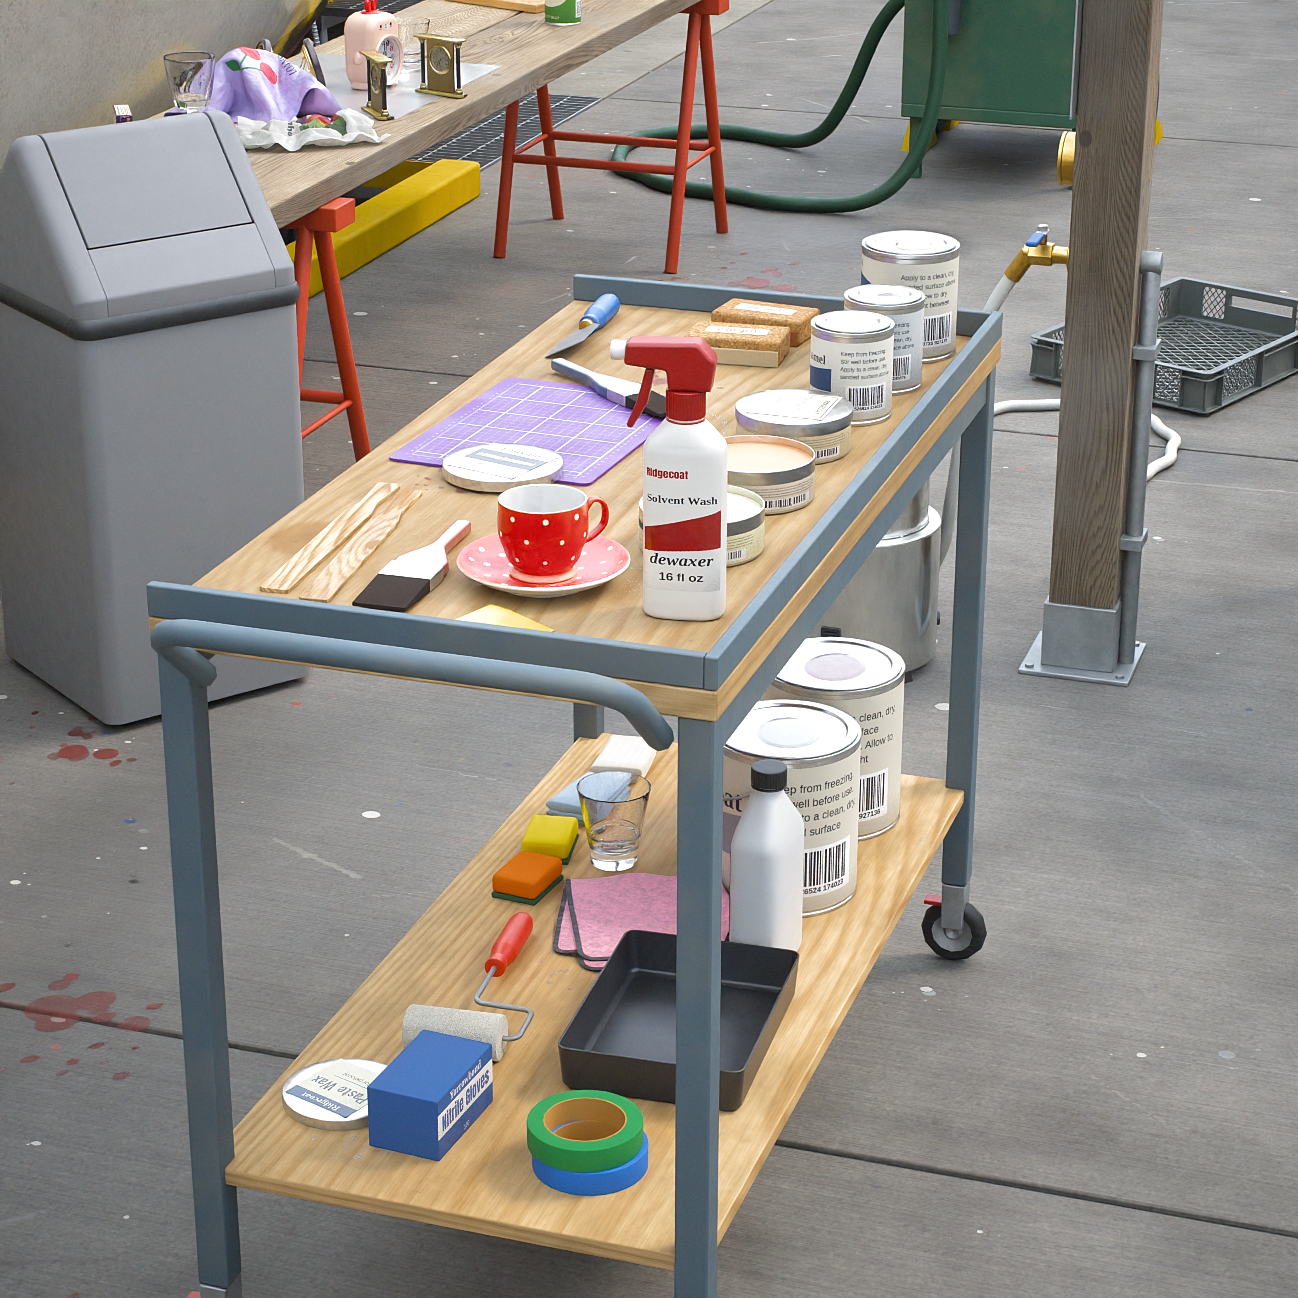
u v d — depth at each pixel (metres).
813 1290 3.005
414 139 5.110
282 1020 3.518
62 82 5.461
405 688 4.461
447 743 4.272
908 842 3.425
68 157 4.126
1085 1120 3.312
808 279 6.666
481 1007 3.060
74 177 4.118
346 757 4.225
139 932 3.725
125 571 4.217
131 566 4.221
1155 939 3.715
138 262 4.112
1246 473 5.410
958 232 7.071
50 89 5.417
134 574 4.228
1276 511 5.217
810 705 3.308
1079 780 4.159
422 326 6.301
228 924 3.746
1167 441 5.583
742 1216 3.130
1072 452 4.402
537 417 3.080
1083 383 4.358
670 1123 2.849
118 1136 3.275
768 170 7.673
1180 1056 3.445
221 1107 2.748
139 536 4.213
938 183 7.543
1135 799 4.101
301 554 2.694
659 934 3.108
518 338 6.218
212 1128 2.748
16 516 4.388
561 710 4.385
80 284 4.058
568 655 2.441
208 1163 2.765
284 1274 3.028
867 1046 3.464
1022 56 7.354
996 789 4.130
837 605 4.422
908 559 4.409
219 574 2.657
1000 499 5.272
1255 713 4.382
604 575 2.621
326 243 4.873
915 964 3.652
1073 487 4.421
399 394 5.847
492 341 6.196
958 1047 3.463
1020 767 4.199
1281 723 4.347
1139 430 4.394
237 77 5.195
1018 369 6.018
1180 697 4.437
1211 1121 3.311
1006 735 4.304
